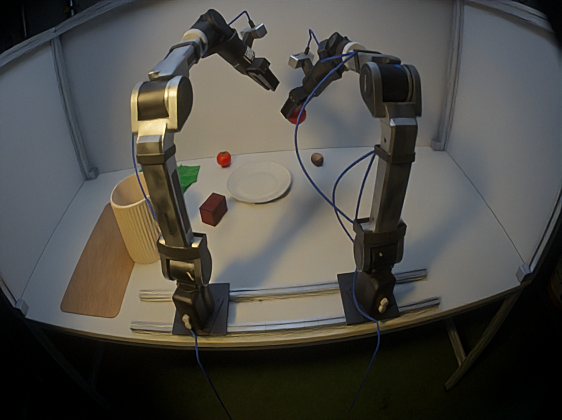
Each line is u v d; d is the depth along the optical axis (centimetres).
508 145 72.3
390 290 57.1
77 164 109.1
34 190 78.2
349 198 94.4
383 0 85.8
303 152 117.2
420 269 68.6
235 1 86.0
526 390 89.4
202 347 63.9
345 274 69.0
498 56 68.3
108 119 105.0
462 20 83.1
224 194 99.6
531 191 62.3
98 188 109.3
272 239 83.0
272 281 72.4
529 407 81.6
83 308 65.2
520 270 61.4
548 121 50.4
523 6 45.2
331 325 60.8
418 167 106.6
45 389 104.3
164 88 40.1
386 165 43.9
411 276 67.7
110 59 91.4
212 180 106.3
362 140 117.6
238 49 61.0
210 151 117.4
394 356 125.4
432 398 105.4
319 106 109.2
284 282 72.0
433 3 84.2
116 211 67.9
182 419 107.9
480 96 84.5
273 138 115.9
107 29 84.5
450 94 101.4
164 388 118.6
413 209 88.7
